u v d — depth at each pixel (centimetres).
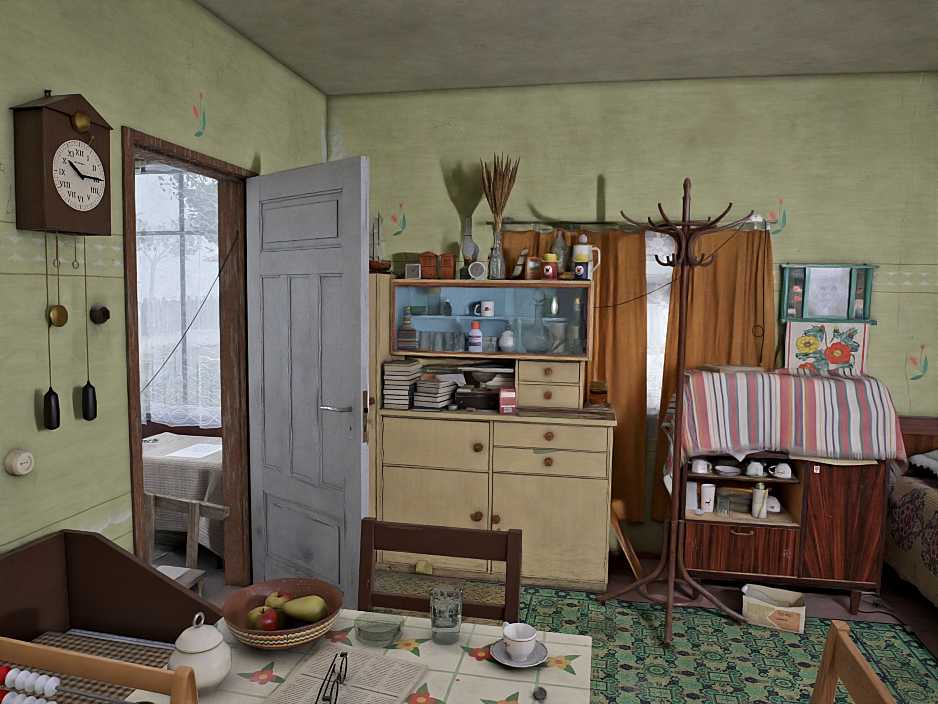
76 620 191.5
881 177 322.3
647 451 355.6
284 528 289.4
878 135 321.0
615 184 348.0
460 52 304.8
